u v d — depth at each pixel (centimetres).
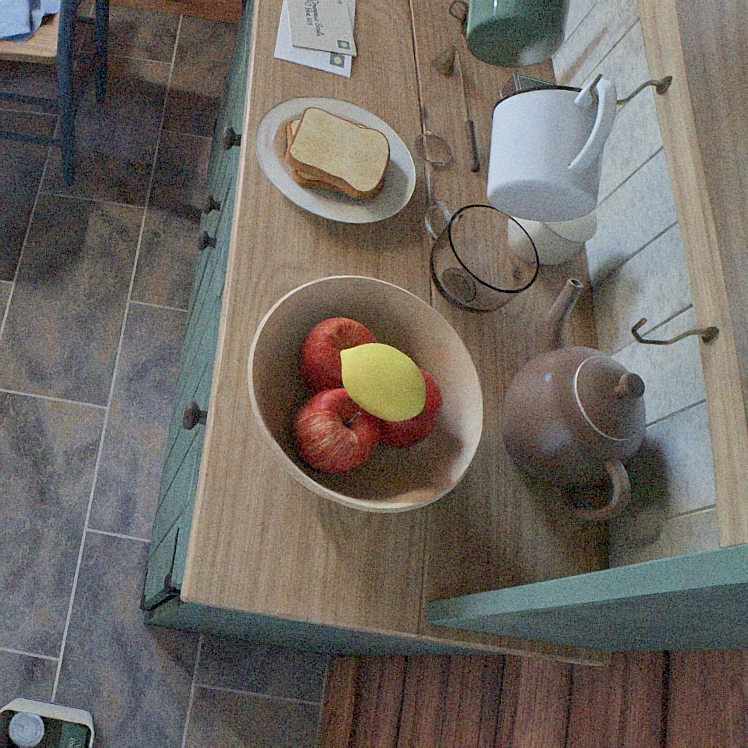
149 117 178.8
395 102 73.5
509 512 60.6
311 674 141.5
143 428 155.5
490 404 63.4
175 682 141.5
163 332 161.5
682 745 48.4
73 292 164.3
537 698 72.1
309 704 139.9
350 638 88.7
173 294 164.1
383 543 59.9
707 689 46.6
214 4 183.9
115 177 173.2
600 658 56.8
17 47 129.8
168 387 157.9
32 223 169.6
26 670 142.2
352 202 68.3
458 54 70.9
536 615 43.1
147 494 151.6
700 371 49.3
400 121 72.6
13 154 175.5
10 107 180.1
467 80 75.0
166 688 141.2
